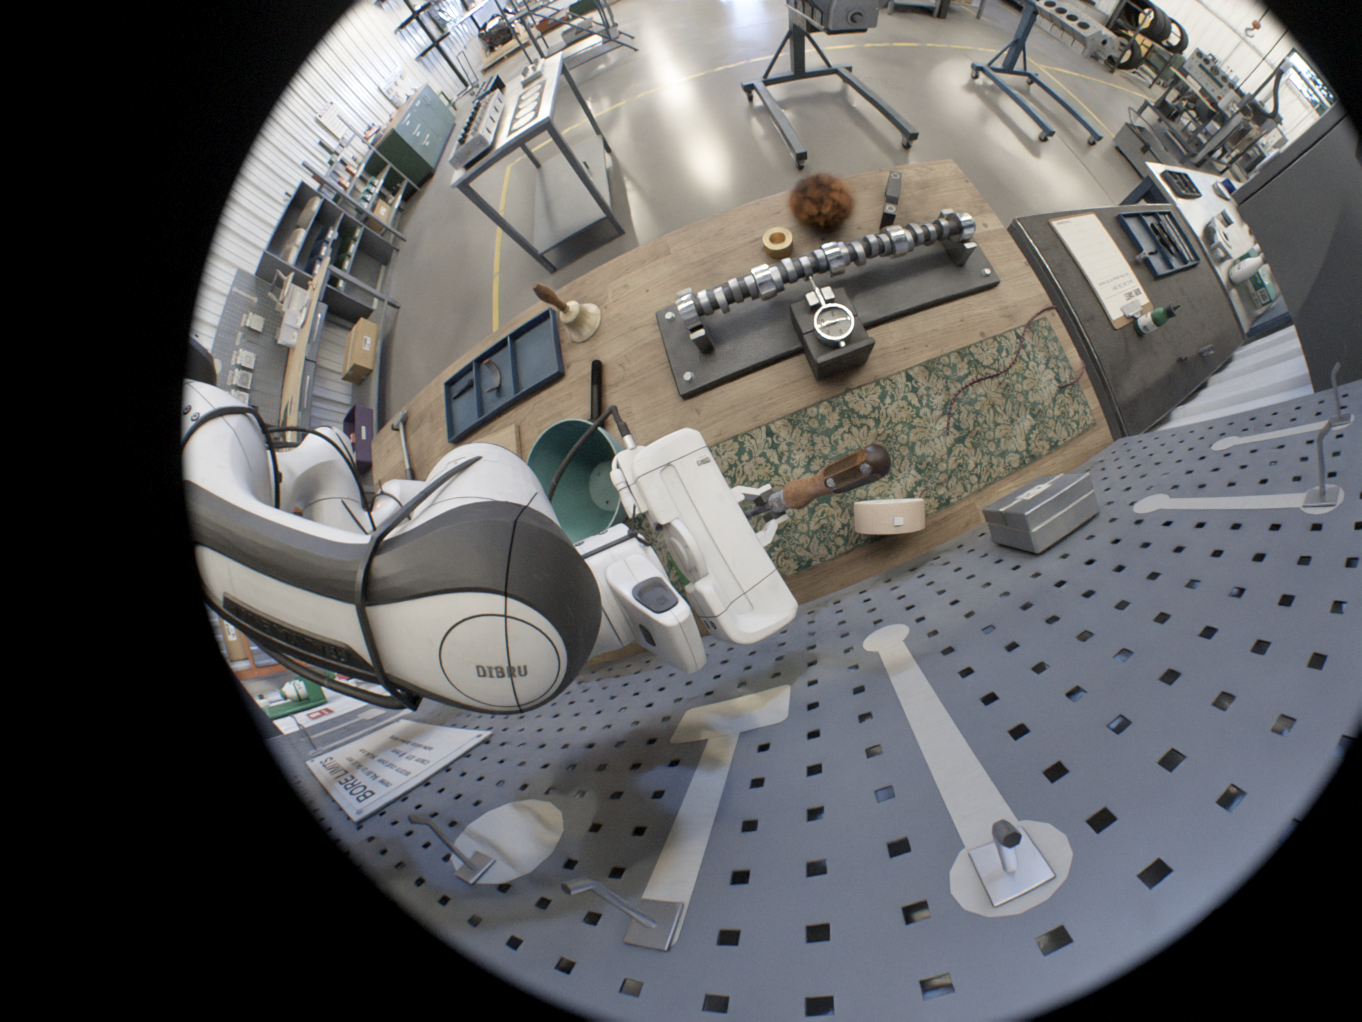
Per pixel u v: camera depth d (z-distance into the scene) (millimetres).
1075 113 1714
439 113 1629
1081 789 71
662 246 615
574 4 1518
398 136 1138
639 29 2141
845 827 105
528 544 104
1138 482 326
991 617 255
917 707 186
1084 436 562
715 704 275
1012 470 553
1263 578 84
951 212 544
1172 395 576
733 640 252
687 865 88
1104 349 588
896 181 568
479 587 81
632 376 577
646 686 351
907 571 468
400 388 1518
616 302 598
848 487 275
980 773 111
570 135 1802
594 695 345
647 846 101
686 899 64
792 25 1271
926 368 578
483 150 778
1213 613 101
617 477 278
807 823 114
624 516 459
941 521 543
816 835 104
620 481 278
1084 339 602
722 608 256
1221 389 503
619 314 594
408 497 330
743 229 619
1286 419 162
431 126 1572
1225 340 605
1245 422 236
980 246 617
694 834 113
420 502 91
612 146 1752
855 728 188
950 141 1741
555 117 1866
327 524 167
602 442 520
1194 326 606
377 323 1414
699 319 499
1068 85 2002
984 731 139
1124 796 54
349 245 1090
